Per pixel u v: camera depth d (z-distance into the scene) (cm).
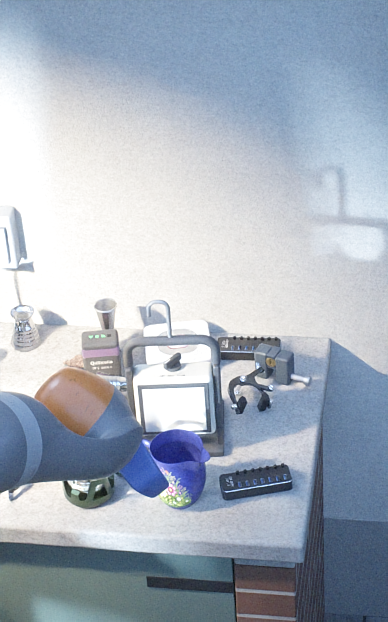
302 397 304.4
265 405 300.4
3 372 315.9
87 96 294.8
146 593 290.2
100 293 321.6
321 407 302.2
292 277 311.9
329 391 327.5
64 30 287.3
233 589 285.8
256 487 282.0
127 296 321.0
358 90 285.3
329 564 356.8
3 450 214.3
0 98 298.0
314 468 289.2
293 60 283.8
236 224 306.5
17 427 216.8
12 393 222.8
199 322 319.3
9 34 289.6
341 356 321.6
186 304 319.9
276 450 292.7
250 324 320.4
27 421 218.7
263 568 281.5
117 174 304.0
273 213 303.7
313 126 291.1
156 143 298.5
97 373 304.0
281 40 281.8
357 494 343.2
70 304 324.5
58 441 222.7
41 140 302.1
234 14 280.2
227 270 313.3
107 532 278.3
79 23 286.0
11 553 289.5
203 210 305.8
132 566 286.6
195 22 282.3
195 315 321.2
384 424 330.4
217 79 288.4
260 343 315.0
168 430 280.6
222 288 316.1
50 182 307.5
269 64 285.0
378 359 320.6
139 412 286.5
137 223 310.0
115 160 302.2
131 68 289.8
